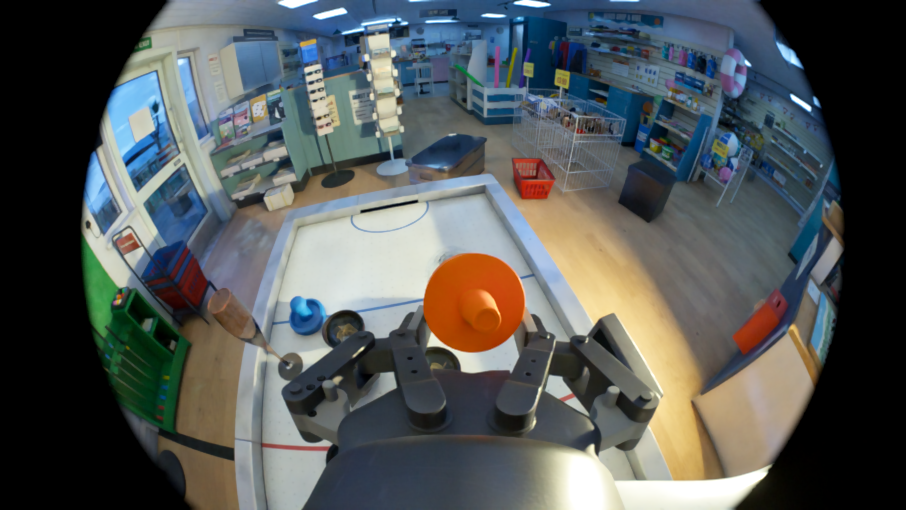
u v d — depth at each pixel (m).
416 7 4.329
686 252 1.705
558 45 4.053
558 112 2.215
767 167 3.108
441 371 0.096
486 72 3.864
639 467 0.256
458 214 0.814
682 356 1.079
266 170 2.510
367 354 0.113
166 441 0.491
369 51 1.954
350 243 0.724
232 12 1.280
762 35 0.723
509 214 0.752
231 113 1.901
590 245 1.801
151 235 1.001
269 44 2.546
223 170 1.981
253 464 0.243
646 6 2.016
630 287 1.495
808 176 1.970
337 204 0.819
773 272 1.399
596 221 2.013
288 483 0.253
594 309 1.397
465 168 2.246
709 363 0.995
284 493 0.235
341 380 0.090
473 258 0.139
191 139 1.483
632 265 1.636
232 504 0.432
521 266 0.649
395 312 0.554
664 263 1.631
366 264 0.662
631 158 3.082
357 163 2.856
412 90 6.727
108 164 0.493
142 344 0.702
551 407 0.072
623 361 0.334
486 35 8.532
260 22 2.158
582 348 0.105
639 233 1.894
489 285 0.139
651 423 0.849
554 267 0.596
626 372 0.083
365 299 0.579
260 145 2.295
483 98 3.565
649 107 3.023
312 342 0.487
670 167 2.626
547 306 0.557
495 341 0.139
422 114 4.464
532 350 0.099
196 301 1.158
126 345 0.512
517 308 0.141
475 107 4.020
